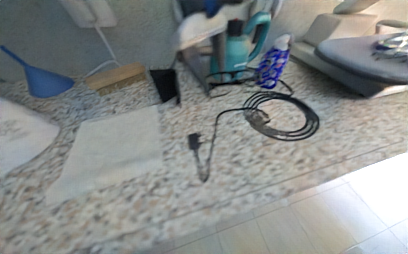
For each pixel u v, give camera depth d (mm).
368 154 243
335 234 804
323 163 230
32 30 340
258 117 299
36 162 226
